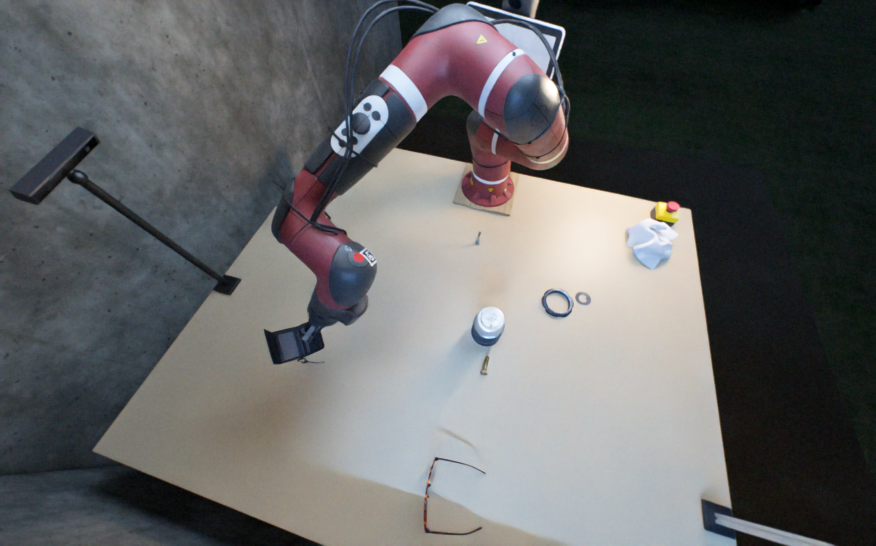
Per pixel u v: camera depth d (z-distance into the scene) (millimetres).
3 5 624
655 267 1027
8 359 745
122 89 840
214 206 1194
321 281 511
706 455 758
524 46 721
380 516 693
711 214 2279
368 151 481
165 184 1002
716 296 1943
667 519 695
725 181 2452
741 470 1480
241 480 724
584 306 954
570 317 935
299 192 476
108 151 841
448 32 444
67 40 721
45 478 832
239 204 1307
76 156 559
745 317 1874
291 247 492
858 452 1522
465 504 705
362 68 2024
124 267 941
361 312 592
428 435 774
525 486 723
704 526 686
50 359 821
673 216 1068
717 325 1846
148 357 1076
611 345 893
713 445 769
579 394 826
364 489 717
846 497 1431
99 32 770
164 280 1070
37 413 820
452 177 1228
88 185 586
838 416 1603
